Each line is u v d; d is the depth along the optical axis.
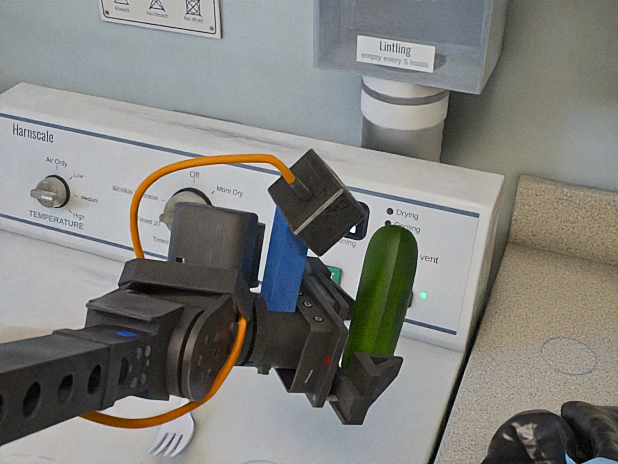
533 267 1.041
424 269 0.893
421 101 0.918
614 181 1.003
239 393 0.854
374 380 0.578
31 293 0.993
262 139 0.972
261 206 0.947
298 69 1.091
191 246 0.546
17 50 1.268
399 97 0.916
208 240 0.543
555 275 1.027
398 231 0.673
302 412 0.832
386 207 0.890
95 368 0.436
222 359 0.528
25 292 0.995
